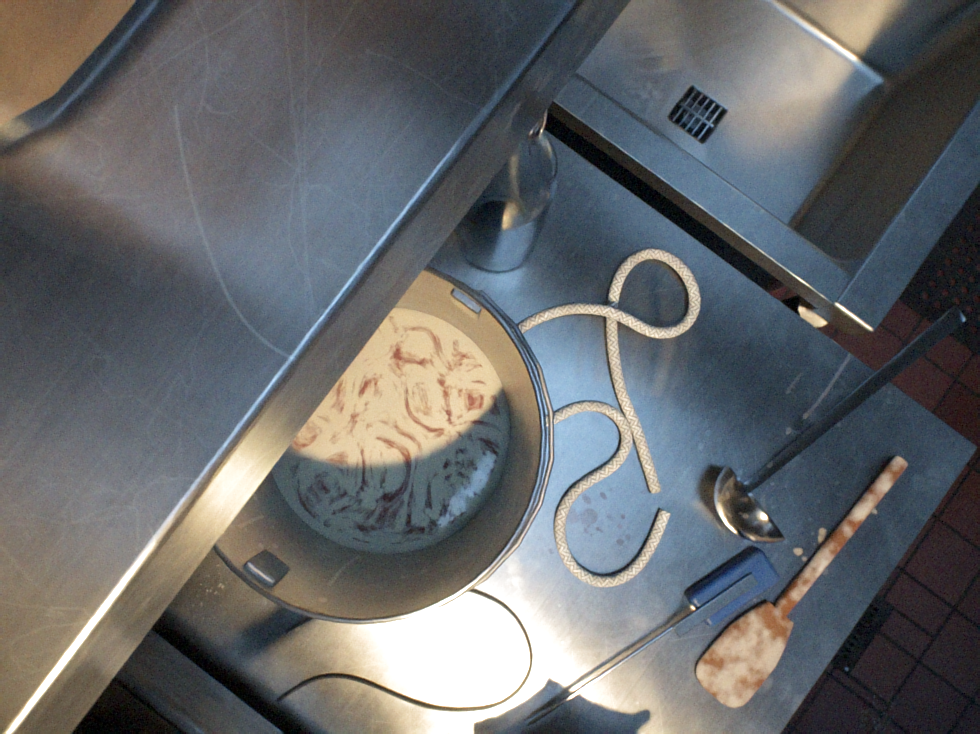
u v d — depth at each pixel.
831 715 1.485
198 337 0.109
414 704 0.591
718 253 0.782
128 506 0.107
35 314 0.109
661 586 0.603
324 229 0.110
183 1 0.113
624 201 0.626
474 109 0.112
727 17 0.951
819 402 0.615
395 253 0.118
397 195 0.111
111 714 0.510
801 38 0.950
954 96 0.695
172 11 0.112
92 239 0.110
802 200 0.933
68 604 0.106
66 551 0.106
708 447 0.611
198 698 0.540
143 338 0.109
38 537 0.106
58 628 0.106
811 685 0.598
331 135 0.111
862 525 0.608
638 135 0.631
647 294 0.620
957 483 1.522
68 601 0.106
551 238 0.623
